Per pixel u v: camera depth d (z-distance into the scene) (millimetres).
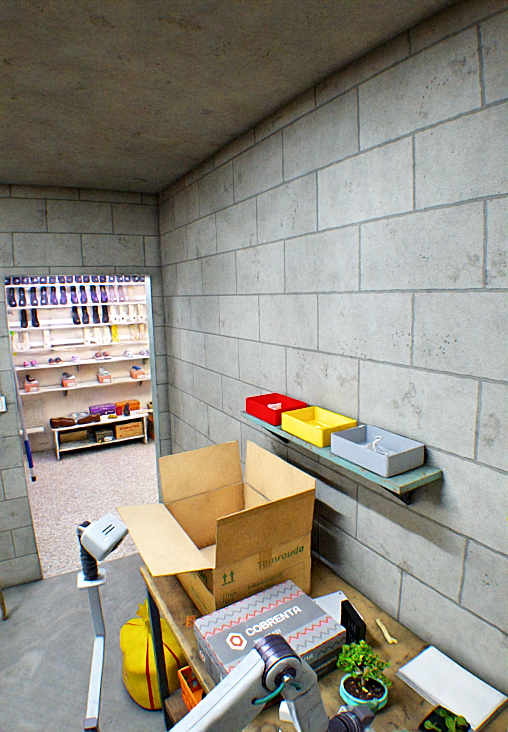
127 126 1667
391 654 1123
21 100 1348
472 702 912
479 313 962
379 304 1229
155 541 1279
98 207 2668
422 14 959
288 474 1479
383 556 1300
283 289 1651
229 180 1954
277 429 1462
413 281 1118
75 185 2526
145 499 3885
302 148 1467
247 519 1192
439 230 1033
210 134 1805
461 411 1026
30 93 1306
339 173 1320
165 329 2969
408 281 1132
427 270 1076
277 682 582
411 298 1128
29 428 5026
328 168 1362
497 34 828
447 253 1020
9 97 1314
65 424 4816
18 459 2568
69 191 2565
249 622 1114
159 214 2863
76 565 2871
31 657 2023
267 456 1600
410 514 1193
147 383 5769
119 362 5543
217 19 990
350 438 1267
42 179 2341
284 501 1251
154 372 3001
